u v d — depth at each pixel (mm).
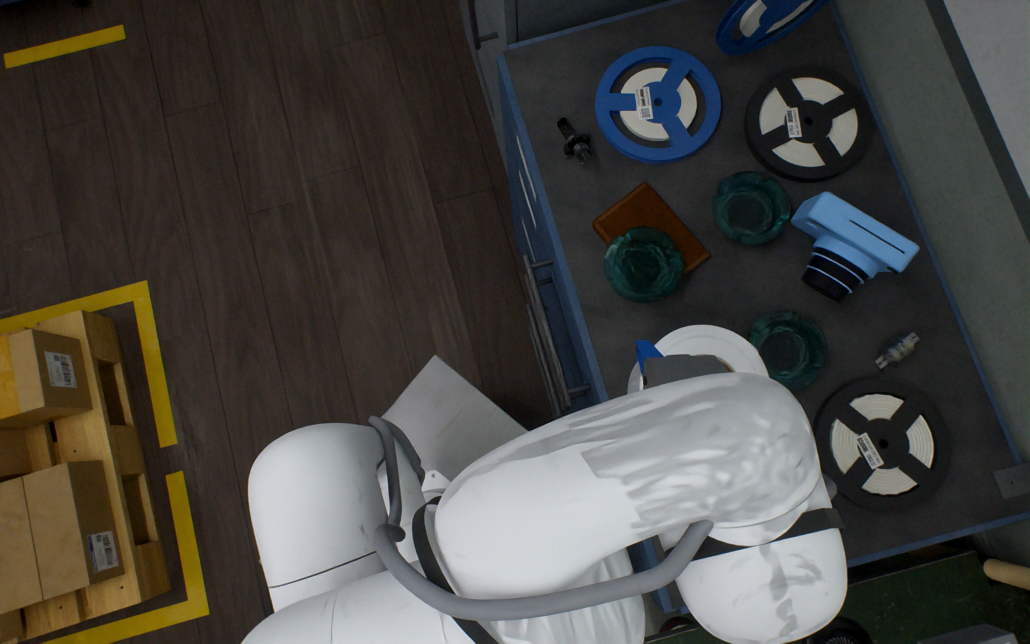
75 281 1926
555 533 252
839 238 803
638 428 270
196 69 2026
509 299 1873
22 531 1542
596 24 964
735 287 889
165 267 1923
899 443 833
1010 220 774
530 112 941
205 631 1751
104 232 1948
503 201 1922
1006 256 794
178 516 1803
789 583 265
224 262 1920
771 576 264
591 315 890
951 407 854
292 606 312
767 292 887
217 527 1795
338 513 378
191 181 1965
